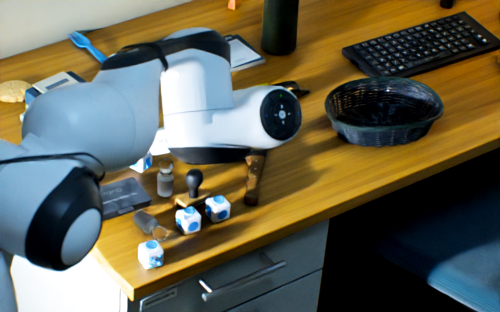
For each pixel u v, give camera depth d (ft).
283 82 8.682
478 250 9.042
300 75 8.977
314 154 8.299
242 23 9.455
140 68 5.566
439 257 8.966
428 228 9.197
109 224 7.684
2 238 4.983
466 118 8.680
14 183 4.953
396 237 9.111
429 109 8.608
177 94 6.046
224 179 8.060
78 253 4.973
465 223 9.258
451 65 9.162
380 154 8.332
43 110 5.119
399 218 9.266
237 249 7.613
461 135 8.530
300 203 7.917
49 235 4.873
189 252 7.529
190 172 7.721
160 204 7.847
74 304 8.015
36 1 8.882
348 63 9.120
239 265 7.813
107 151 5.226
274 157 8.255
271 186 8.029
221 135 6.026
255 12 9.580
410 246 9.049
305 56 9.162
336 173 8.159
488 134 8.553
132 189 7.855
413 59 9.108
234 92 6.391
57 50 9.071
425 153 8.362
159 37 9.260
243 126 6.015
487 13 9.725
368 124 8.553
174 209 7.817
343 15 9.606
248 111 6.010
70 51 9.069
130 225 7.686
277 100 6.028
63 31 9.146
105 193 7.814
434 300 10.442
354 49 9.156
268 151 8.300
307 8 9.658
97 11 9.224
